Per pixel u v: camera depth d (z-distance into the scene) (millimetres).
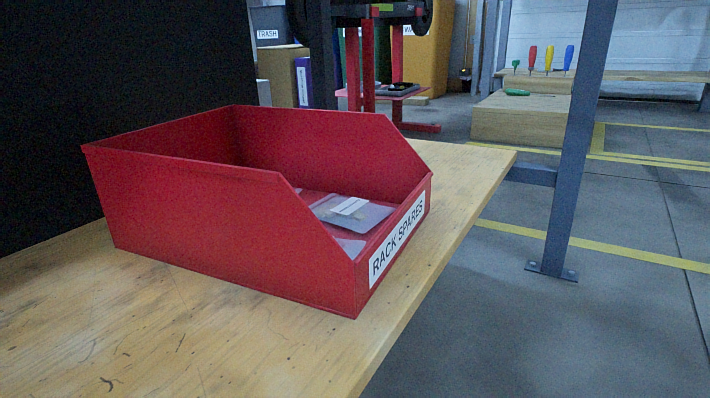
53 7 514
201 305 346
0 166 496
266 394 260
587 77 590
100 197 419
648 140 1493
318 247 309
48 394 266
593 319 624
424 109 2157
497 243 845
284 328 316
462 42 2526
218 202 340
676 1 1899
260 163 592
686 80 1671
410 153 480
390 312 329
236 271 365
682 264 749
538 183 685
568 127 627
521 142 1492
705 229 866
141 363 288
